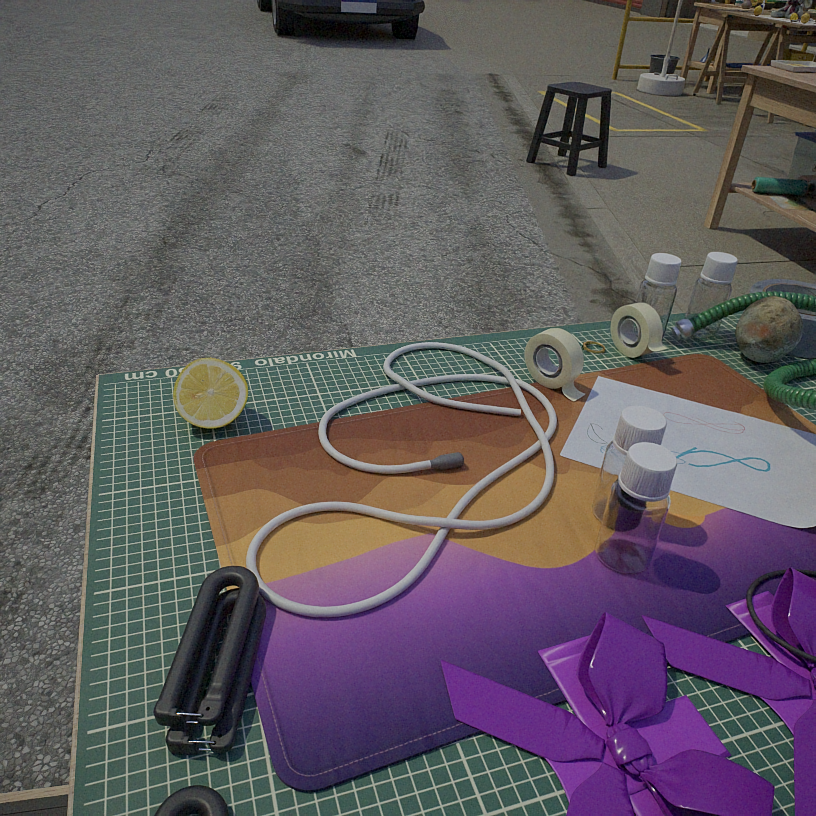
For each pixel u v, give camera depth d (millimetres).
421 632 445
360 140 4694
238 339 2398
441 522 511
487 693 410
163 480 555
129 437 598
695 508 557
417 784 369
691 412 670
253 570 471
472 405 650
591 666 401
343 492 550
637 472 454
